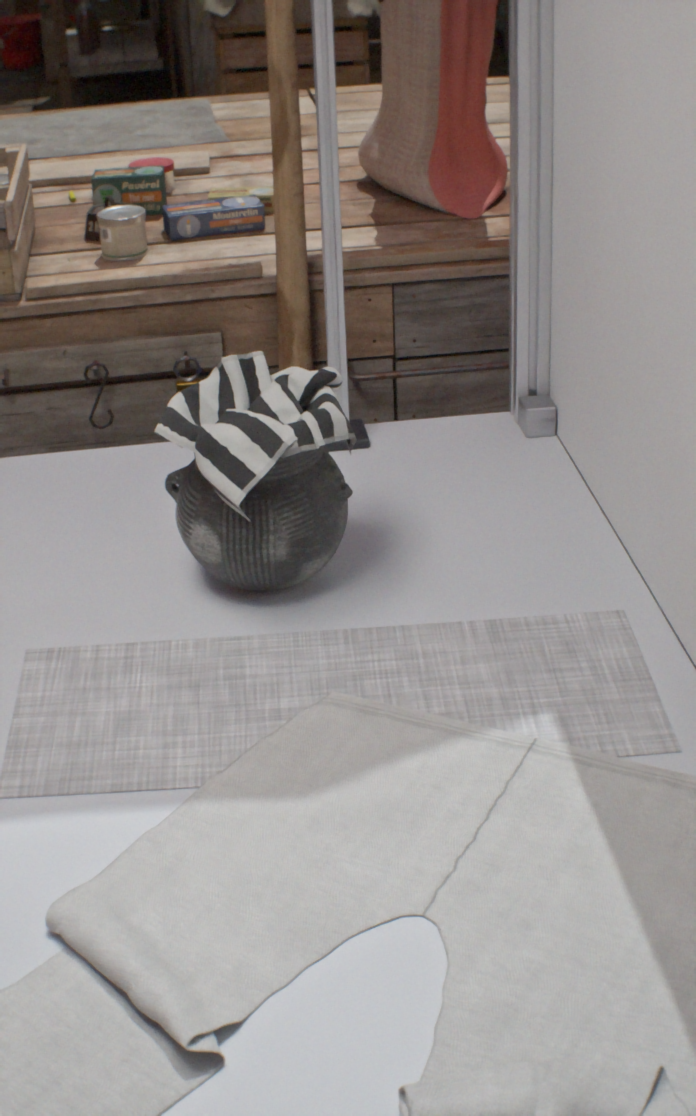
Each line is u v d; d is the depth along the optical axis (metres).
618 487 1.577
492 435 1.821
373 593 1.514
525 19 1.620
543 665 1.390
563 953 1.067
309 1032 1.013
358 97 3.671
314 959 1.073
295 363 2.517
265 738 1.304
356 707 1.339
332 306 1.735
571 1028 1.003
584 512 1.645
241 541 1.444
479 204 2.802
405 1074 0.977
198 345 2.525
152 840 1.192
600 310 1.576
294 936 1.093
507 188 2.939
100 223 2.616
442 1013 1.022
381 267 2.548
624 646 1.411
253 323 2.546
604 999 1.025
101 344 2.500
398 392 2.643
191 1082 0.974
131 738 1.313
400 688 1.366
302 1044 1.003
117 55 6.710
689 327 1.305
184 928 1.103
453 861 1.159
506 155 3.155
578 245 1.633
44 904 1.132
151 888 1.143
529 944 1.076
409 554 1.579
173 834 1.198
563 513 1.645
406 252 2.543
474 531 1.617
